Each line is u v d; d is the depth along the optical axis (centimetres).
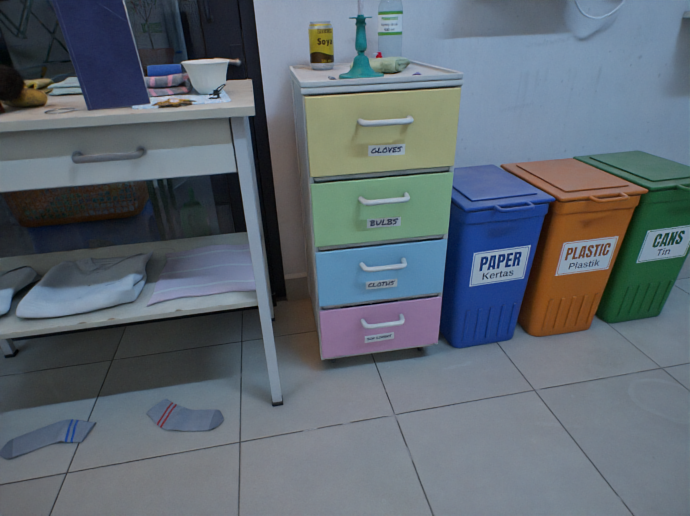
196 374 130.3
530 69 140.3
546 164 138.6
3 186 80.8
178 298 104.6
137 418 116.3
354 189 101.5
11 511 94.9
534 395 118.7
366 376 127.2
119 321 98.5
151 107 80.8
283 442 108.1
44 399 123.5
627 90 150.0
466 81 138.2
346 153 97.2
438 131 98.2
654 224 126.5
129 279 103.8
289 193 144.6
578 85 145.8
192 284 109.4
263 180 143.5
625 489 94.6
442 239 112.1
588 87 146.8
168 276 113.2
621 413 112.5
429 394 120.3
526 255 122.8
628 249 131.3
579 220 119.3
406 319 122.1
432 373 127.4
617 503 92.0
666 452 102.2
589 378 123.6
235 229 151.5
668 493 93.5
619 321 144.7
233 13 120.9
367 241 108.5
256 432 111.0
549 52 138.9
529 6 131.3
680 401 115.3
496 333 135.9
